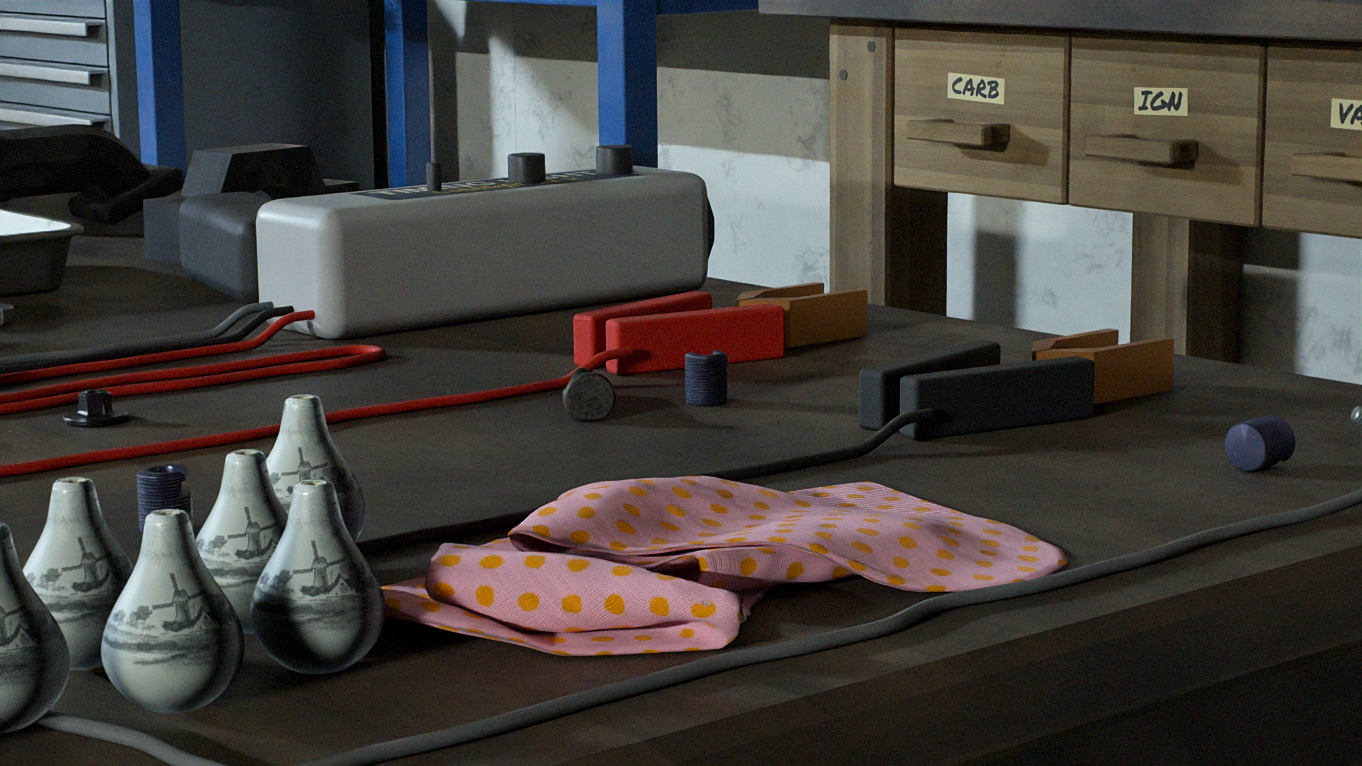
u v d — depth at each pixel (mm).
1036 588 681
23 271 1200
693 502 729
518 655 633
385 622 662
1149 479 813
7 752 565
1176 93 2305
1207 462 836
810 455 833
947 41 2513
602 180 1159
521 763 555
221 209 1140
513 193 1122
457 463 845
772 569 676
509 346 1060
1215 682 688
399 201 1089
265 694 604
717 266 3703
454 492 804
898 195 2609
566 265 1141
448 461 848
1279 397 940
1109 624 662
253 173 1333
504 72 4038
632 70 2930
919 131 2496
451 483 816
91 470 840
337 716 587
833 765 601
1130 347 933
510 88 4031
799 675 614
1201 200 2300
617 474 827
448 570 640
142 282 1243
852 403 936
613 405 908
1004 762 727
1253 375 982
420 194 1112
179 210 1301
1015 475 820
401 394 961
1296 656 710
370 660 630
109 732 569
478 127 4110
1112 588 688
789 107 3543
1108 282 3143
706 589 627
